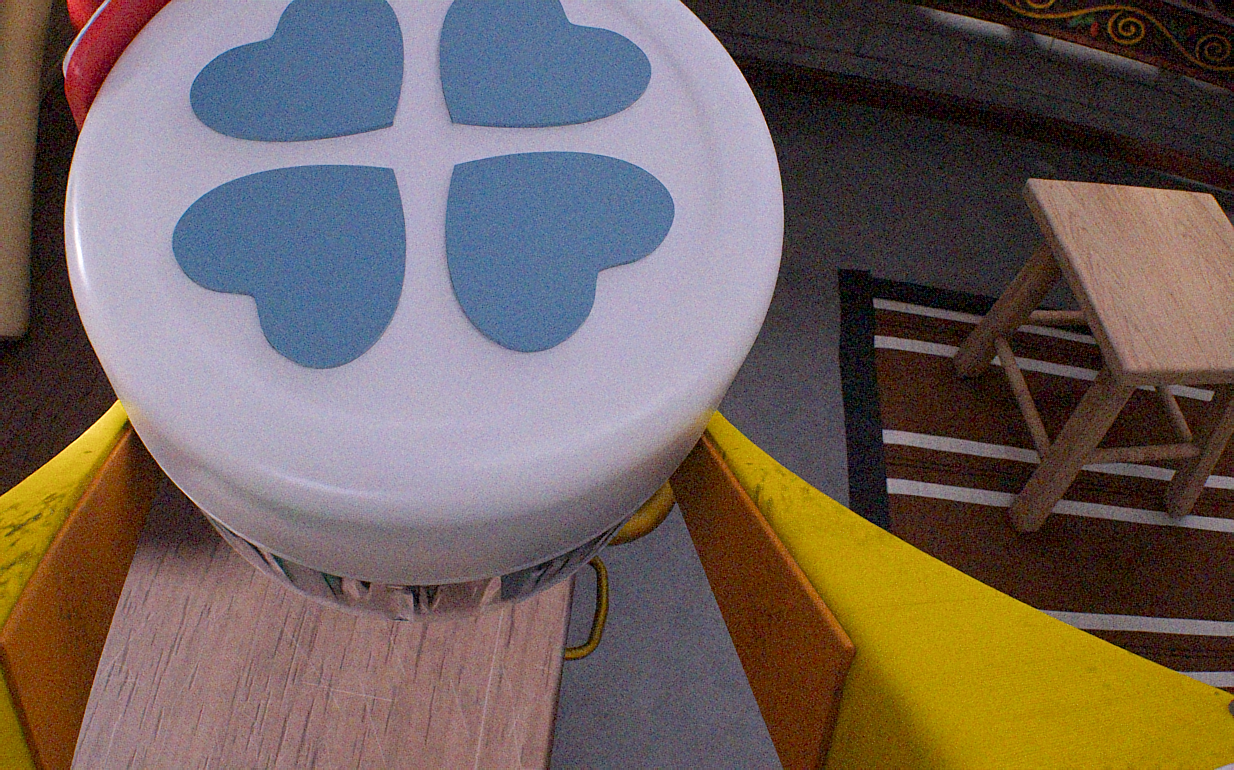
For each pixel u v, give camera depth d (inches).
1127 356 39.75
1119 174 70.39
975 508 49.82
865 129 69.30
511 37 4.76
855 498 49.74
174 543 9.66
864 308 57.89
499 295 4.22
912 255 61.52
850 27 68.47
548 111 4.62
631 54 4.85
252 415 3.85
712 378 4.30
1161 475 52.41
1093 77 68.54
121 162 4.17
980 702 3.10
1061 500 50.65
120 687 8.61
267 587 9.51
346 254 4.17
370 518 3.87
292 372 3.96
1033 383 55.64
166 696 8.64
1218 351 40.72
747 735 41.55
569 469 4.02
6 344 10.93
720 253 4.50
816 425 52.40
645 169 4.63
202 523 9.85
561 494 4.03
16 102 10.45
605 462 4.07
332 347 4.00
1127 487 51.64
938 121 71.16
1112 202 46.37
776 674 4.14
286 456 3.81
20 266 10.55
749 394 53.22
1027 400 49.64
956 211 64.80
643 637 43.99
